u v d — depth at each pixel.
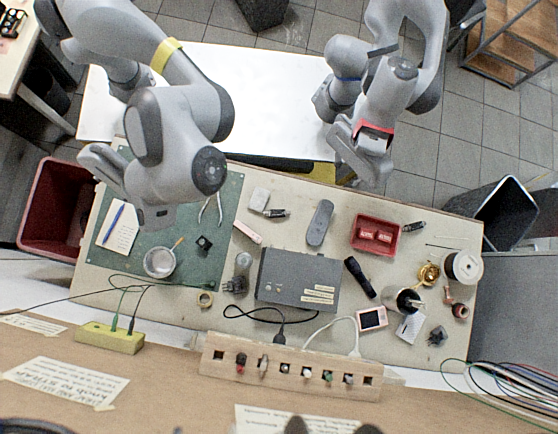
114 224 0.965
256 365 0.592
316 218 1.029
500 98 2.279
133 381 0.483
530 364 0.934
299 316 1.006
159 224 0.560
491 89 2.280
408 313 0.960
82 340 0.586
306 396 0.580
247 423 0.431
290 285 0.907
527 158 2.232
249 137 1.267
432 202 2.089
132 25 0.504
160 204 0.532
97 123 1.208
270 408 0.498
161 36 0.534
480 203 1.633
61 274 1.366
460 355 1.045
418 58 2.239
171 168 0.448
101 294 0.949
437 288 1.069
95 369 0.489
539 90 2.345
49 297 0.924
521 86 2.325
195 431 0.383
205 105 0.489
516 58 2.048
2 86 1.147
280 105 1.301
